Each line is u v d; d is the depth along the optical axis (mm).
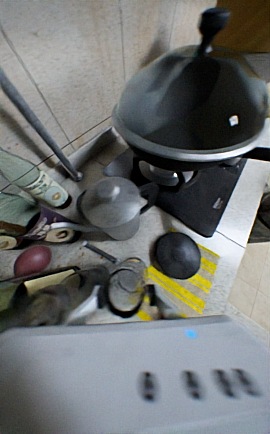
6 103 171
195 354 55
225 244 228
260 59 229
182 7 313
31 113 170
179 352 56
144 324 71
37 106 201
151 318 181
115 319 185
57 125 243
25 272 177
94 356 54
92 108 282
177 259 203
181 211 256
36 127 185
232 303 819
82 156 327
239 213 256
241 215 254
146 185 153
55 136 252
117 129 171
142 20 253
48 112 218
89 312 93
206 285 197
